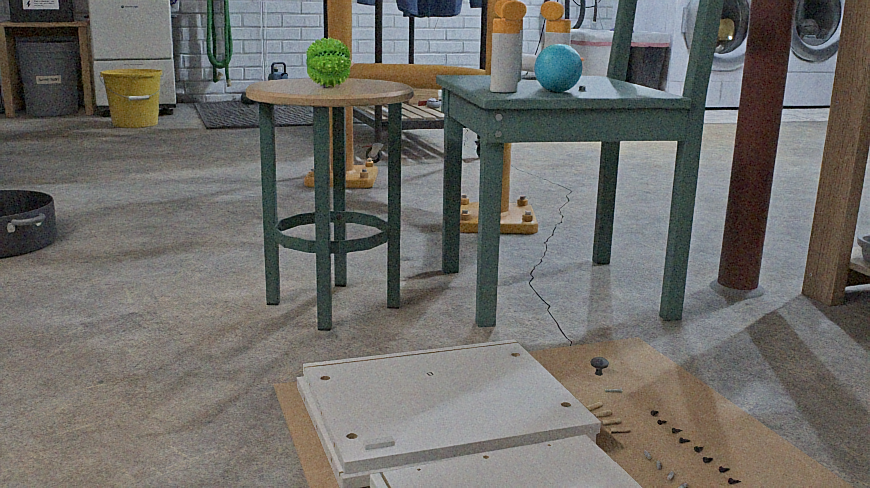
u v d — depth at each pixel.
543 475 0.997
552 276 1.911
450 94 1.781
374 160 3.140
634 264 2.011
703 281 1.899
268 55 4.820
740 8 4.884
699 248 2.154
